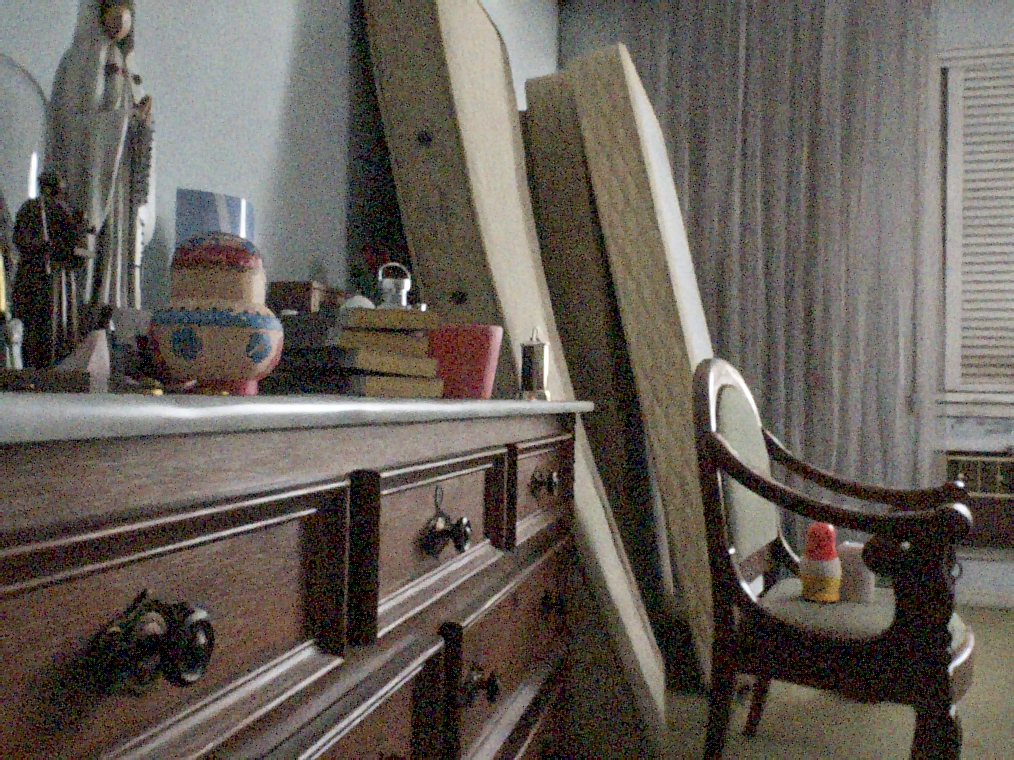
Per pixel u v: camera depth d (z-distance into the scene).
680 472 2.348
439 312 1.765
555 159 2.679
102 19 0.956
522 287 1.984
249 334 0.686
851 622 1.580
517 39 3.207
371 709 0.730
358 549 0.705
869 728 2.117
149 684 0.455
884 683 1.462
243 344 0.683
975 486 3.388
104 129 0.925
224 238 0.699
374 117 1.949
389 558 0.780
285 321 0.915
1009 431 3.433
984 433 3.457
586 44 3.941
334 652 0.640
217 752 0.524
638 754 1.666
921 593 1.431
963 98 3.526
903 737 2.064
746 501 1.737
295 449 0.612
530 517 1.303
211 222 1.211
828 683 1.511
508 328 1.731
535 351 1.429
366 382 0.831
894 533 1.460
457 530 0.884
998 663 2.682
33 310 0.720
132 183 0.978
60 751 0.398
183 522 0.454
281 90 1.548
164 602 0.465
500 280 1.769
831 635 1.514
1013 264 3.468
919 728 1.426
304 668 0.600
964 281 3.511
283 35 1.552
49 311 0.727
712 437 1.636
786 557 2.018
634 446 2.899
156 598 0.458
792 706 2.259
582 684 1.687
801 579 1.715
